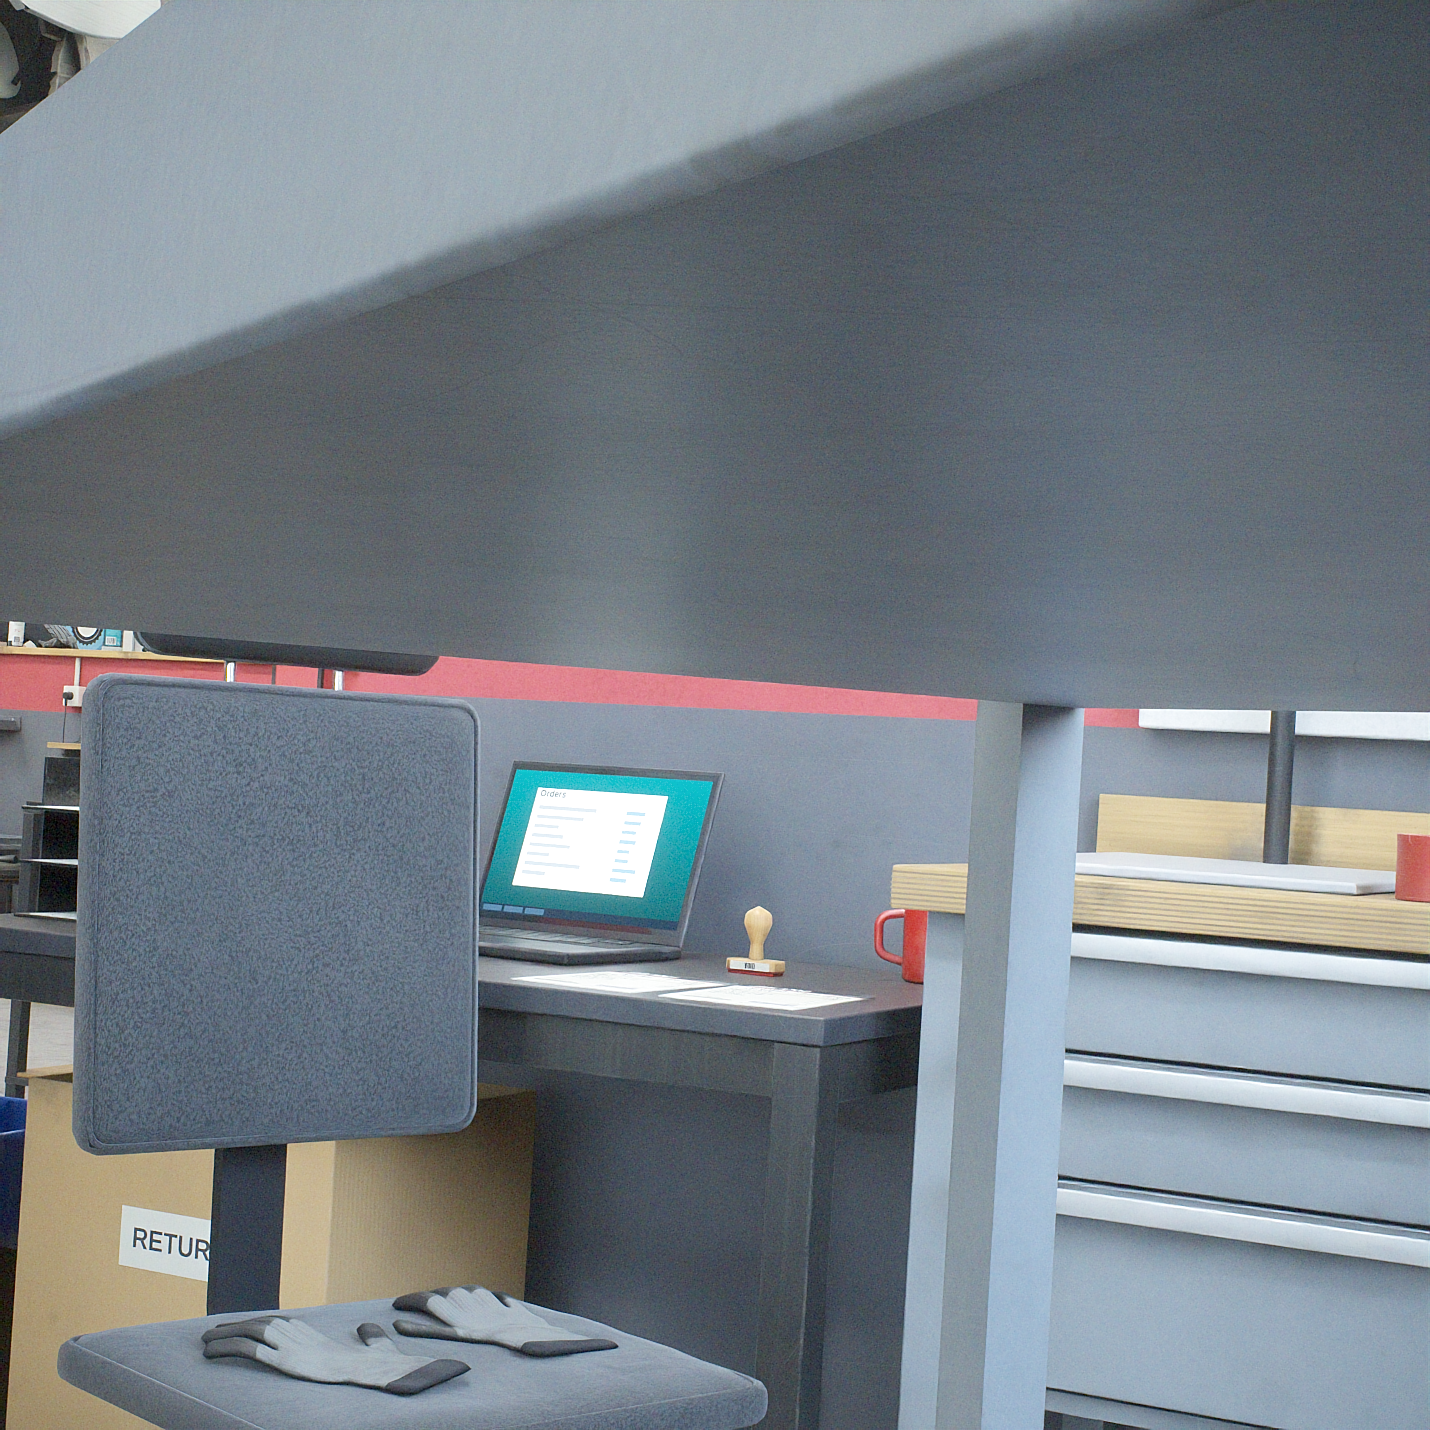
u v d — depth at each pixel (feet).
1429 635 1.485
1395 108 0.374
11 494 1.127
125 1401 6.666
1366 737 8.934
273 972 7.499
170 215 0.725
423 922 7.880
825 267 0.516
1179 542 1.030
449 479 0.957
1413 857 7.252
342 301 0.602
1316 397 0.643
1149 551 1.076
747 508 0.998
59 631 42.315
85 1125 7.080
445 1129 7.919
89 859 7.147
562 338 0.622
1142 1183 7.497
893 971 9.911
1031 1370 3.137
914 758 9.913
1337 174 0.415
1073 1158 7.603
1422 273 0.488
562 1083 10.612
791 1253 7.726
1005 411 0.699
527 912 10.097
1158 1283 7.459
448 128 0.547
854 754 10.038
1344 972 7.130
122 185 0.772
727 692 10.326
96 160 0.800
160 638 7.322
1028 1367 3.134
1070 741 3.157
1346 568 1.099
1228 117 0.384
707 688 10.372
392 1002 7.757
